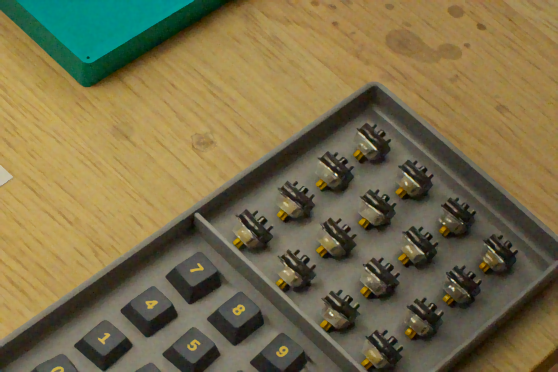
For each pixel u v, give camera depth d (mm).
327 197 695
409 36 754
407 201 695
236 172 707
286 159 704
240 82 735
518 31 759
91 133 717
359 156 704
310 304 665
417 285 671
